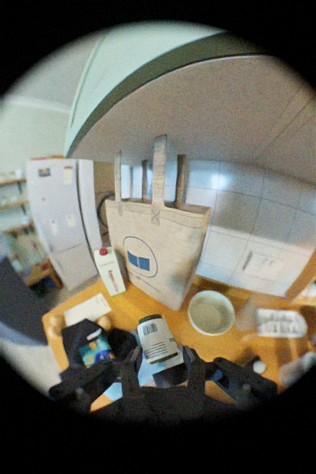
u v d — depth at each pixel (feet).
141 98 0.195
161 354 0.181
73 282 3.172
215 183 0.923
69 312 0.679
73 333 0.455
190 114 0.279
